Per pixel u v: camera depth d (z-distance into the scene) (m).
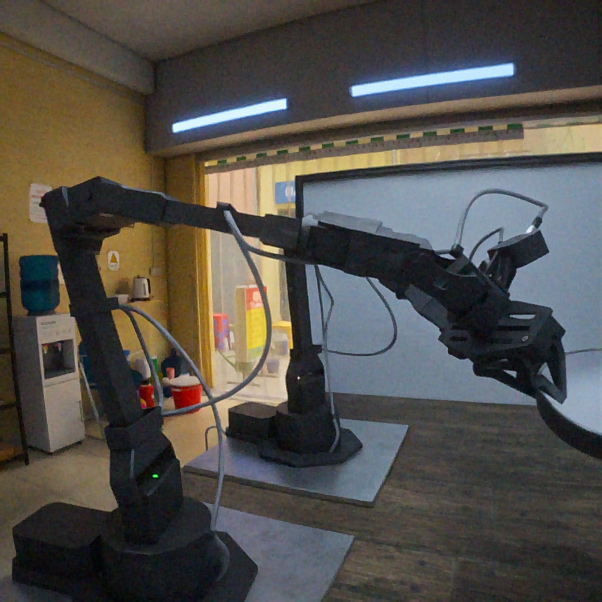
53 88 3.064
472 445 0.851
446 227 1.125
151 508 0.407
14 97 2.778
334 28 3.175
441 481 0.710
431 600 0.433
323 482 0.707
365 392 1.257
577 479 0.670
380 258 0.381
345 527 0.590
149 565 0.393
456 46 2.822
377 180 1.188
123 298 3.867
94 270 0.446
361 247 0.380
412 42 2.945
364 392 1.258
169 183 4.315
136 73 3.715
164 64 3.884
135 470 0.406
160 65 3.905
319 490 0.679
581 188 0.979
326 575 0.470
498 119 3.033
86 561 0.444
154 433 0.462
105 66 3.378
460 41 2.807
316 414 0.816
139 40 3.468
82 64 3.234
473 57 2.784
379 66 3.066
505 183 1.053
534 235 0.400
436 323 0.680
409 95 3.000
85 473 2.513
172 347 4.476
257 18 3.249
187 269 4.306
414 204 1.153
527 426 0.930
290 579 0.465
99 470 2.563
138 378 3.845
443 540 0.542
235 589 0.437
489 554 0.503
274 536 0.554
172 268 4.385
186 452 2.872
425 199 1.140
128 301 3.890
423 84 2.932
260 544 0.536
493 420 0.986
